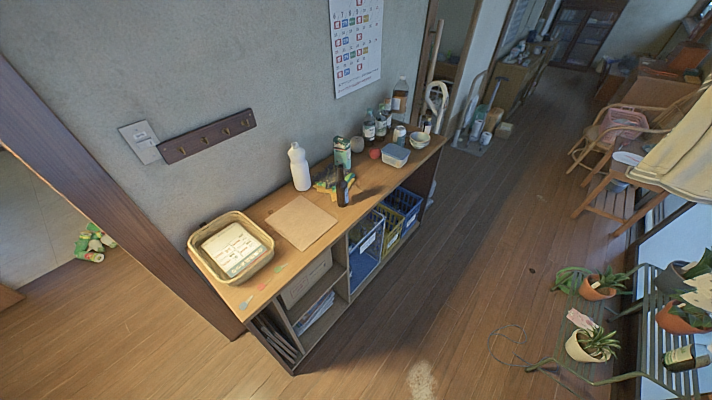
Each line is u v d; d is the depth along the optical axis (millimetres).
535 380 1419
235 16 798
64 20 550
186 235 1020
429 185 1898
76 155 652
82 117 640
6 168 2986
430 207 2413
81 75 606
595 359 1135
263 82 972
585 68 5063
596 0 4496
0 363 1515
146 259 922
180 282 1082
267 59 942
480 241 2118
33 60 543
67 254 2083
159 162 823
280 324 1326
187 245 1044
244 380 1441
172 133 814
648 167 1154
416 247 2084
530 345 1547
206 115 868
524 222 2260
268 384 1426
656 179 1255
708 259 1037
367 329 1631
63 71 582
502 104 3434
